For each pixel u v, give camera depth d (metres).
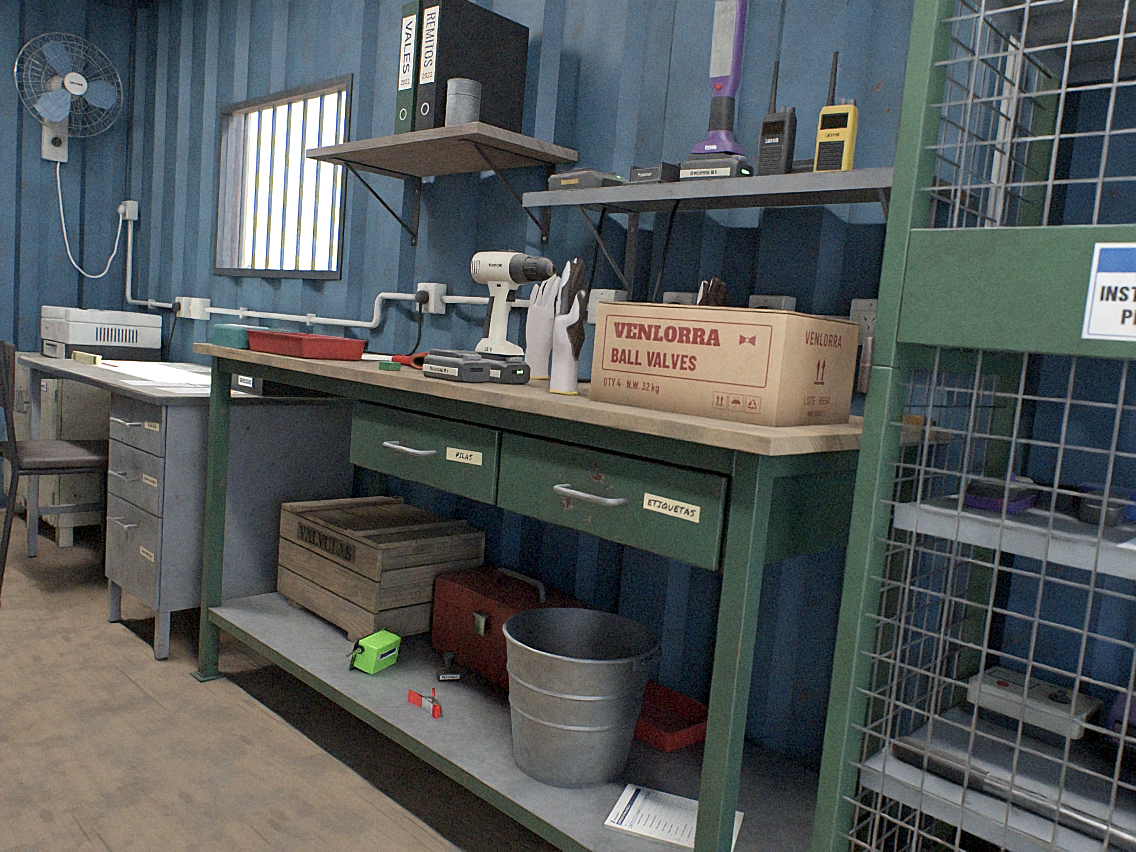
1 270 3.922
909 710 1.630
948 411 1.571
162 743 2.032
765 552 1.314
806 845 1.475
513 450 1.514
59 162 4.003
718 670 1.231
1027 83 1.501
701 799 1.255
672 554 1.281
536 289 2.002
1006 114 1.311
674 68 1.971
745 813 1.560
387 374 1.714
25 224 3.995
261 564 2.673
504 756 1.692
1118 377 1.384
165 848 1.645
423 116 2.109
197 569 2.533
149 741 2.036
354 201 2.883
